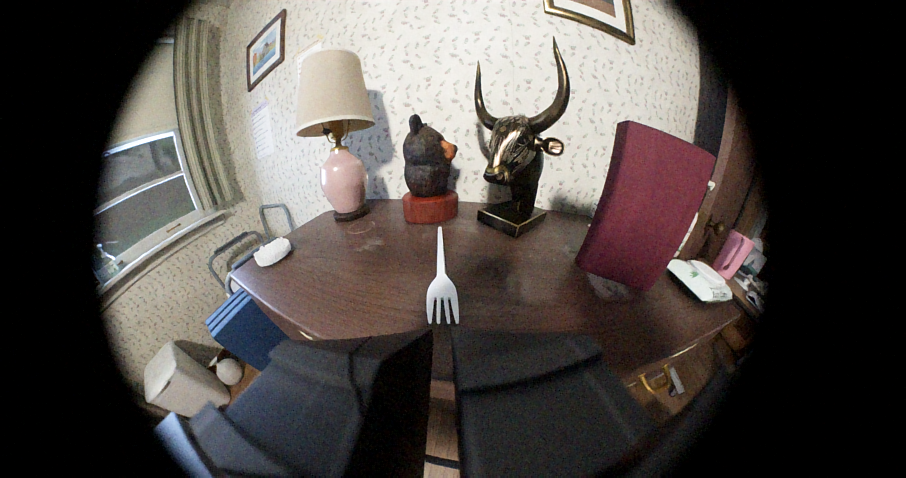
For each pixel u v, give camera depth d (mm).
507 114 337
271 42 222
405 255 248
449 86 328
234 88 328
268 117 429
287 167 555
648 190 95
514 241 276
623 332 96
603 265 167
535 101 297
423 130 280
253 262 225
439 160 306
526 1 131
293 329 191
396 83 342
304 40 248
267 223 815
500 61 261
